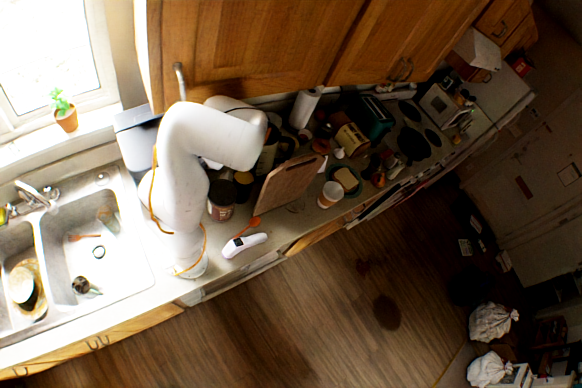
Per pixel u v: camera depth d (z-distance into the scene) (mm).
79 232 806
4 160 474
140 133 603
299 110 1153
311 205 1067
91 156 751
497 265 2640
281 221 981
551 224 2167
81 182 749
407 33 691
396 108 1778
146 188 452
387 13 566
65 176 722
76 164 724
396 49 746
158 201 448
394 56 788
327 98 1390
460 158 2219
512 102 1619
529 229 2447
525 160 2303
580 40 1196
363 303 1863
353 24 569
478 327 1882
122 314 609
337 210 1100
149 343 1222
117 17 458
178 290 720
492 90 1728
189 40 372
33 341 421
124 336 1040
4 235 533
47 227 660
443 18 700
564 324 1951
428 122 1869
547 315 2312
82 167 756
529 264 2540
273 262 1077
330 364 1531
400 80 903
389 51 735
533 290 2754
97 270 772
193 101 505
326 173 1167
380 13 561
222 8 353
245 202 969
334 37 562
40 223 618
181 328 1351
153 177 410
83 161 739
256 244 898
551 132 1938
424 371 1681
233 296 1581
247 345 1439
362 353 1639
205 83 488
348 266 1994
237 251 804
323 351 1570
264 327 1540
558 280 2373
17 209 568
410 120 1763
